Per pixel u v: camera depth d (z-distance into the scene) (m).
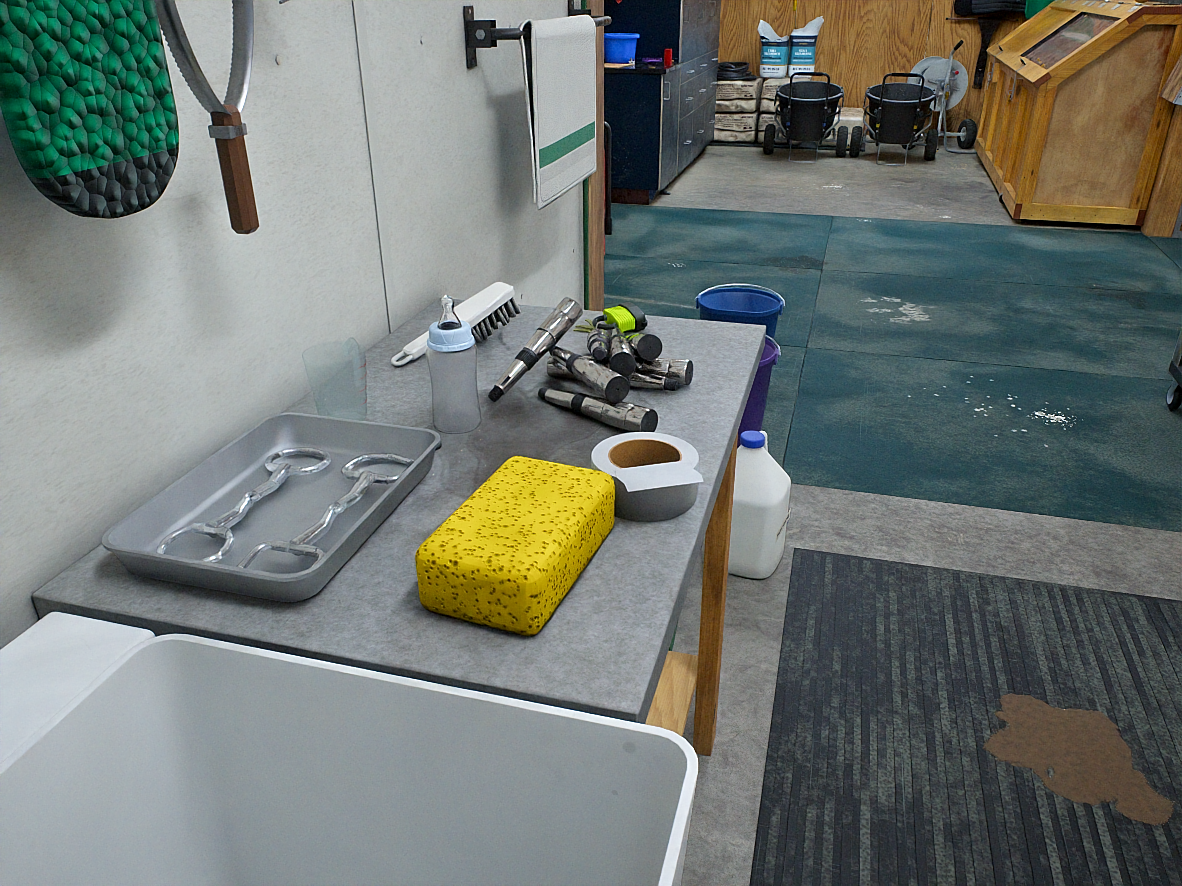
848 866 1.590
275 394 1.188
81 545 0.902
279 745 0.808
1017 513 2.647
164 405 0.992
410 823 0.801
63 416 0.862
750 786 1.758
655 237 5.492
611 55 6.213
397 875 0.833
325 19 1.196
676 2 6.185
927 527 2.582
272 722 0.799
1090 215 5.572
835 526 2.590
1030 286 4.584
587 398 1.169
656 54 6.365
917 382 3.507
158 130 0.821
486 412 1.198
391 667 0.759
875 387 3.466
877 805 1.710
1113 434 3.100
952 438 3.080
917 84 7.599
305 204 1.202
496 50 1.752
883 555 2.458
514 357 1.372
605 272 4.844
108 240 0.889
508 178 1.892
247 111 1.067
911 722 1.896
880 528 2.579
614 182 6.266
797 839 1.643
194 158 0.991
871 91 7.602
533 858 0.776
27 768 0.678
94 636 0.793
